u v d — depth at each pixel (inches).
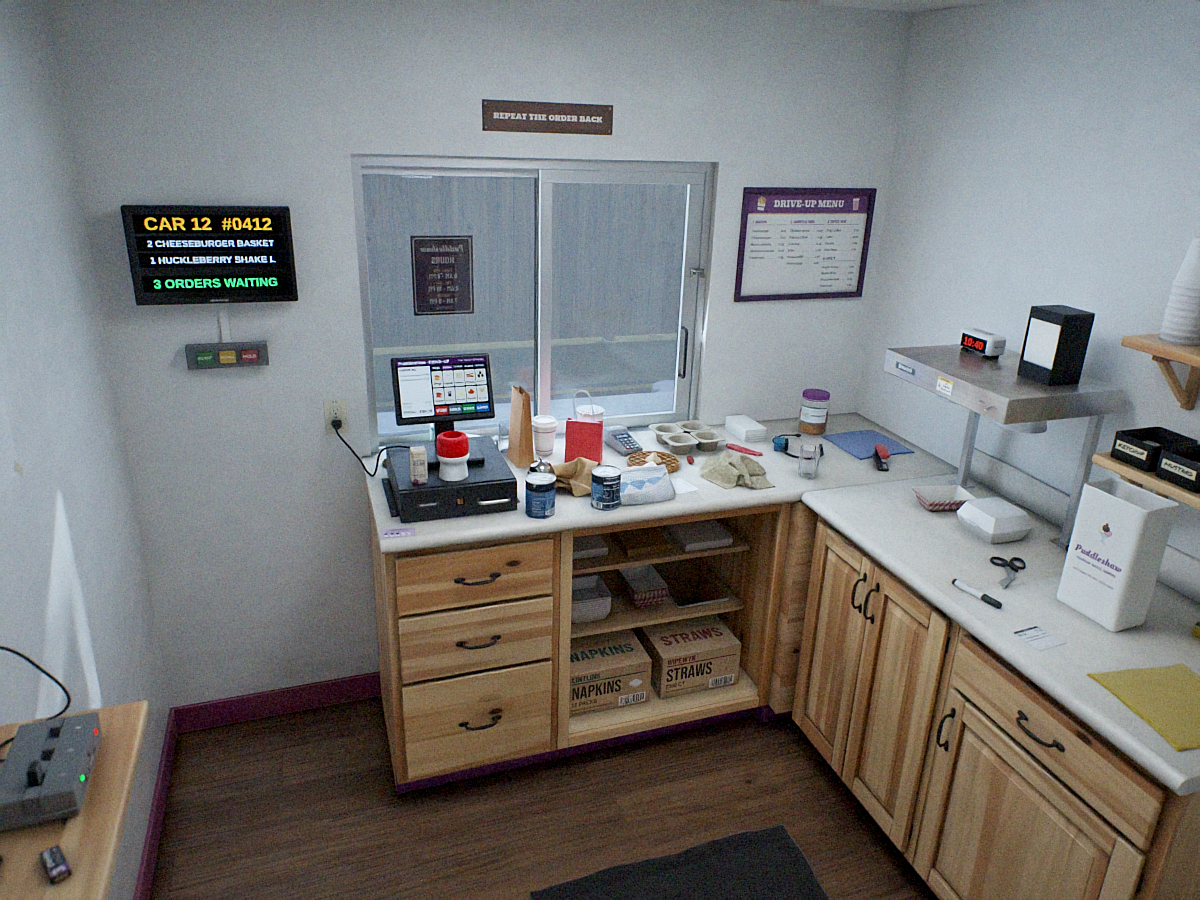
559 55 104.32
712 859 100.11
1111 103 91.46
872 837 104.58
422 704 100.19
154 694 106.74
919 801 93.50
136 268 93.77
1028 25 100.64
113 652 88.64
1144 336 83.93
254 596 114.44
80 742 49.44
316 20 94.53
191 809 104.60
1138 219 89.62
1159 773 64.21
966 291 113.22
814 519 109.29
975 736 83.70
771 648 117.20
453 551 95.17
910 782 93.33
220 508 108.96
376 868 97.53
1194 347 80.39
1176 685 73.05
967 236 112.25
